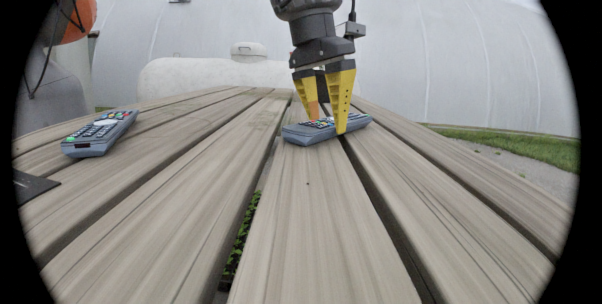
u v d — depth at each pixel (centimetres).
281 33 415.2
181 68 221.6
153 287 10.3
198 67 222.4
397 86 409.7
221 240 13.9
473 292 10.6
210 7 429.5
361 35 35.5
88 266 10.8
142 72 222.9
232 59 233.2
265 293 10.6
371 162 27.5
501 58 411.9
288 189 20.3
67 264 10.6
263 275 11.6
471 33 422.7
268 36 414.3
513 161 285.5
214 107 58.9
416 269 13.6
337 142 34.7
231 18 421.7
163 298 9.8
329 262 12.6
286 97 88.6
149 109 53.8
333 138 36.7
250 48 221.1
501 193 21.1
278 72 220.8
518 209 18.3
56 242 12.3
